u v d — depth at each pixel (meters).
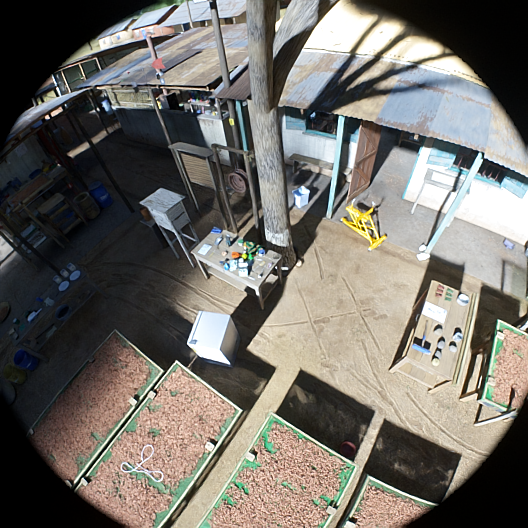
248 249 4.040
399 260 4.677
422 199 5.382
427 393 3.309
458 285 4.235
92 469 2.717
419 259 4.628
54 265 5.144
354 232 5.194
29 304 4.921
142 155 8.164
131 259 5.366
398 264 4.627
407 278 4.433
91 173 7.925
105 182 7.430
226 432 2.924
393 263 4.651
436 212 5.321
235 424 3.080
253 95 2.460
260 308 4.344
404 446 2.969
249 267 3.914
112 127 9.776
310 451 2.726
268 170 3.222
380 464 2.888
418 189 5.275
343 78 3.882
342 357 3.754
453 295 3.311
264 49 1.840
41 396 3.733
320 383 3.570
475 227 4.971
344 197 5.860
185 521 2.680
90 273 5.255
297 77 4.157
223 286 4.718
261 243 5.234
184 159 4.738
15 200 6.163
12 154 6.774
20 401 3.669
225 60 4.146
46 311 3.820
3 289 5.278
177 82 5.709
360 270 4.633
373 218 5.375
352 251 4.909
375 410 3.276
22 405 3.628
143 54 8.222
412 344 2.996
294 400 3.470
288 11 2.058
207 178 4.777
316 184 6.243
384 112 3.401
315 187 6.177
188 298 4.638
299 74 4.193
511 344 2.835
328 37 4.330
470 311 3.109
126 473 2.697
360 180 5.480
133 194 6.825
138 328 4.368
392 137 7.349
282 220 3.898
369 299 4.271
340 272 4.650
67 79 12.294
